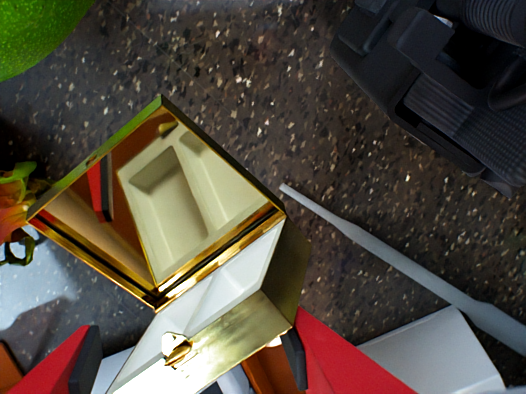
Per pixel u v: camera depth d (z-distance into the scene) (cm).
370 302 34.7
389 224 33.5
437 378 30.4
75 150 31.8
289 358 15.3
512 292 34.8
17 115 31.2
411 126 18.9
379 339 34.9
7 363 34.5
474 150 17.7
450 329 33.1
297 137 32.0
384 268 34.2
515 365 36.1
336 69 31.2
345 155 32.4
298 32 30.6
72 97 31.1
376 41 23.3
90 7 30.0
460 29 20.9
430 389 30.0
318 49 30.9
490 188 33.1
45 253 33.2
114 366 32.7
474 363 30.2
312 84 31.3
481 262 34.3
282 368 35.2
